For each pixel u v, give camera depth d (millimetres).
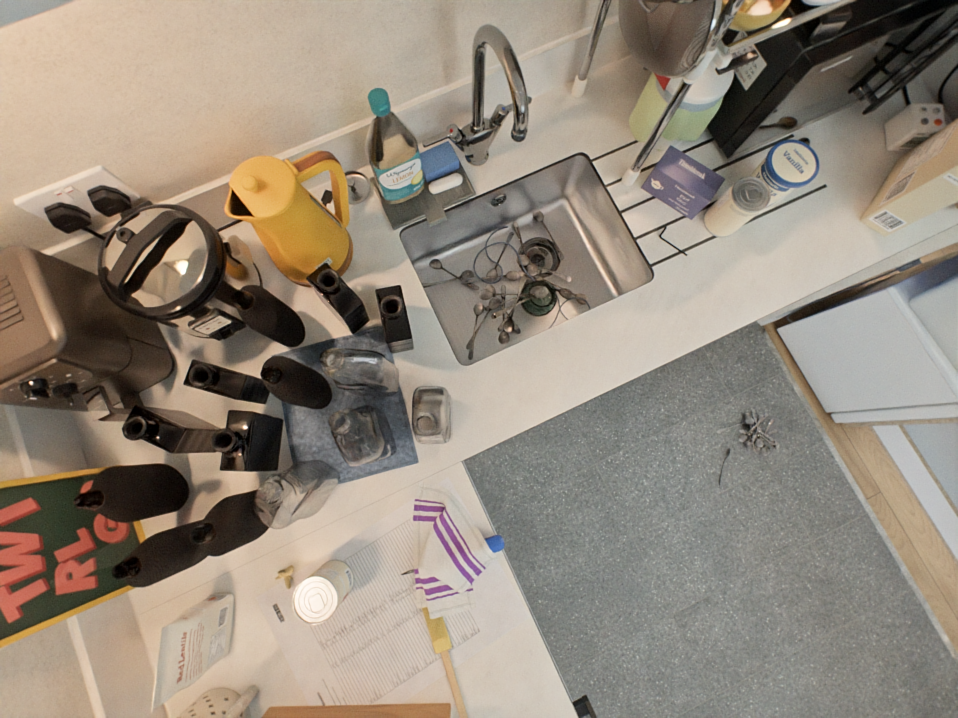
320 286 756
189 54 621
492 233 1154
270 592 832
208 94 686
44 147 652
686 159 898
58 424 847
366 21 689
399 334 785
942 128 920
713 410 1788
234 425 756
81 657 709
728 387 1804
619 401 1794
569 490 1736
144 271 713
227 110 725
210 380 731
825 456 1759
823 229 955
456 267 1147
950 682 1624
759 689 1620
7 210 718
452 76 866
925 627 1655
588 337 915
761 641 1646
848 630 1653
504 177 974
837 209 963
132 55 592
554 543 1703
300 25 651
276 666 811
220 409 889
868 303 1414
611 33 931
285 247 781
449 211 979
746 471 1749
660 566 1690
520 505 1726
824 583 1680
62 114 621
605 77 1016
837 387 1665
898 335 1369
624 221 961
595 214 1070
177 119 701
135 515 722
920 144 934
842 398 1665
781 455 1759
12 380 649
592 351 910
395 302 766
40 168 678
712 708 1609
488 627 823
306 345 911
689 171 894
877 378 1497
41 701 634
